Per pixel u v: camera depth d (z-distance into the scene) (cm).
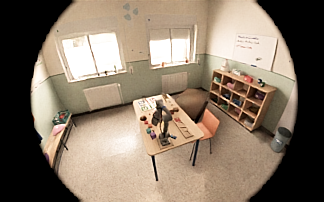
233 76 237.5
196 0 268.3
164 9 255.6
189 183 149.4
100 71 282.0
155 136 133.7
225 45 271.0
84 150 200.5
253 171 152.1
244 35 216.8
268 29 169.0
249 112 218.9
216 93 294.6
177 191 141.2
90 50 249.6
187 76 354.3
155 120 124.9
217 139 213.4
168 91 348.5
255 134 214.6
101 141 220.2
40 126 169.0
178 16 273.9
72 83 256.6
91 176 158.4
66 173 157.3
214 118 165.8
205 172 161.3
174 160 182.0
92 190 139.9
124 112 303.9
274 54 171.8
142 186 148.4
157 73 323.6
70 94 265.3
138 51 280.0
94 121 275.0
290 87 158.1
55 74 233.4
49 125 198.9
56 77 236.9
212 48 314.4
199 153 190.5
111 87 291.9
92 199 128.5
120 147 207.6
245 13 200.0
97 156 190.3
